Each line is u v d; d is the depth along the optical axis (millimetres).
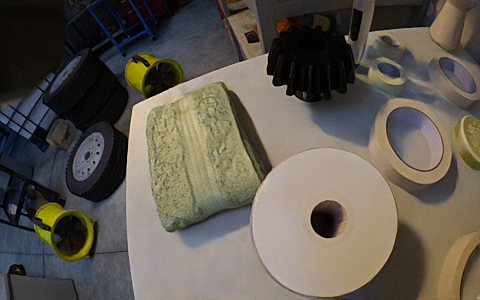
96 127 1398
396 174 153
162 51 2079
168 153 212
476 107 161
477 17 139
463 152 142
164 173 203
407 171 145
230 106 226
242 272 166
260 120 237
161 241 196
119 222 1198
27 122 1603
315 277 98
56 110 1198
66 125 1705
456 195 134
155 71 1327
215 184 181
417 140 176
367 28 175
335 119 214
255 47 822
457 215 125
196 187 185
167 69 1397
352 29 188
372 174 116
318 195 120
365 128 200
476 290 74
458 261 90
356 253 97
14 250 1348
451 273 91
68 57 2930
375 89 219
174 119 234
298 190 125
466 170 139
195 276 172
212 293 161
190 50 1916
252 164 180
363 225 104
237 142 197
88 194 1165
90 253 1122
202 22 2199
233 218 192
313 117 222
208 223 195
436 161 146
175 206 183
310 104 231
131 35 2729
